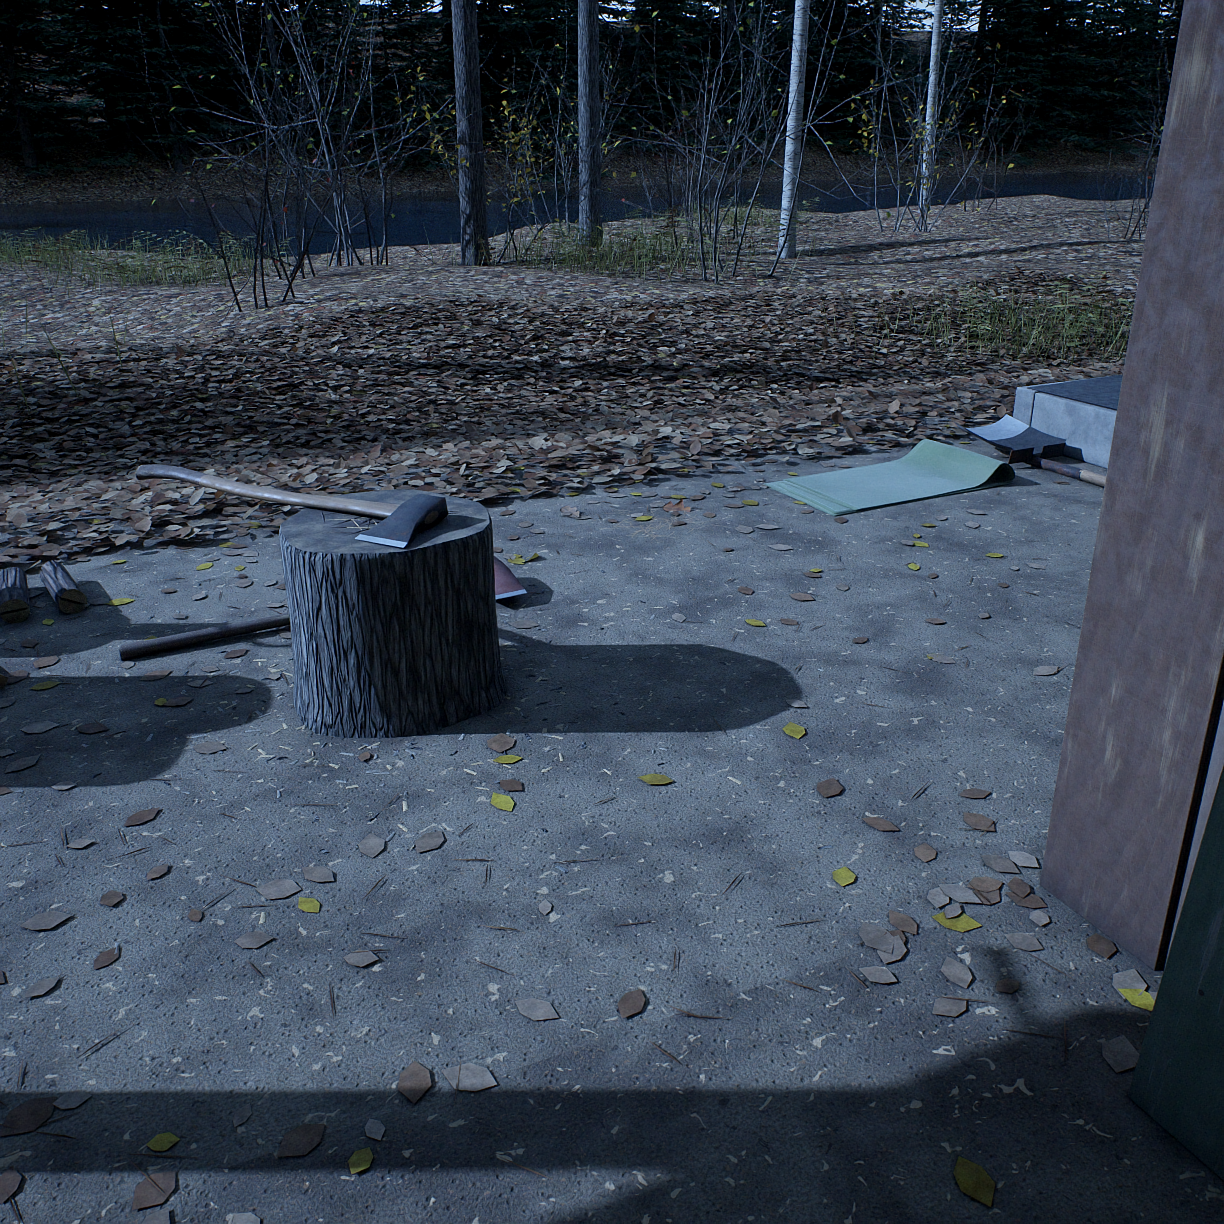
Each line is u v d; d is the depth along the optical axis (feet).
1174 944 4.104
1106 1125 4.247
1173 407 4.448
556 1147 4.177
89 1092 4.438
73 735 7.090
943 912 5.402
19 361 21.176
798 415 14.613
